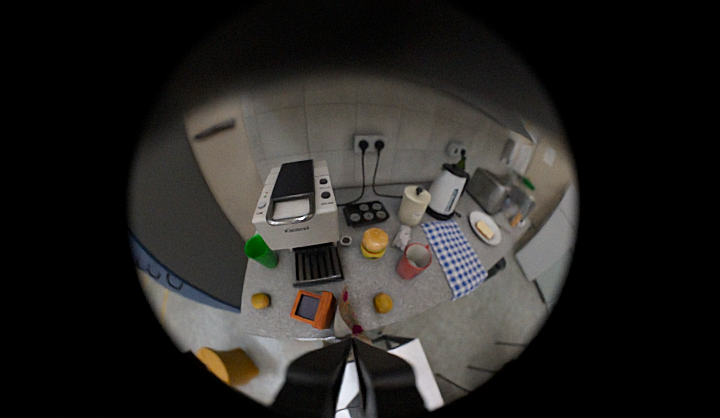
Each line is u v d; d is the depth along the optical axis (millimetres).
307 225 227
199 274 339
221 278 486
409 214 492
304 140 513
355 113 482
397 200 648
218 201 582
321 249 395
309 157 567
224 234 614
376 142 523
